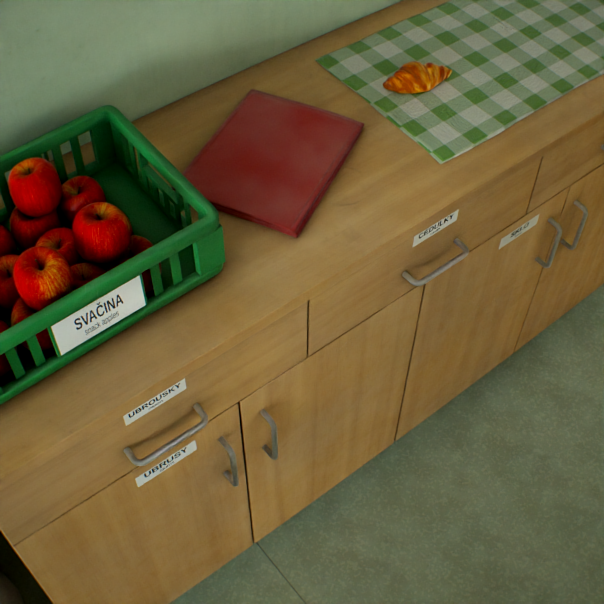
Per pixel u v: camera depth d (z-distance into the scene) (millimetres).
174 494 1391
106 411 1084
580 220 1838
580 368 2205
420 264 1447
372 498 1954
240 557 1849
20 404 1082
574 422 2104
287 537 1885
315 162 1362
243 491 1568
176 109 1450
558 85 1542
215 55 1461
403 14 1660
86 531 1275
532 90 1528
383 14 1656
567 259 1944
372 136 1431
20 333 1011
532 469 2018
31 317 1022
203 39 1419
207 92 1482
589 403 2140
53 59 1242
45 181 1141
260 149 1371
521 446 2056
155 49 1364
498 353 2044
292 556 1857
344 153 1380
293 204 1304
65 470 1130
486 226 1528
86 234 1081
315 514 1923
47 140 1221
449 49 1591
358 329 1449
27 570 1793
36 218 1175
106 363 1129
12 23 1153
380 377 1649
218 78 1503
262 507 1681
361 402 1667
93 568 1370
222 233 1167
